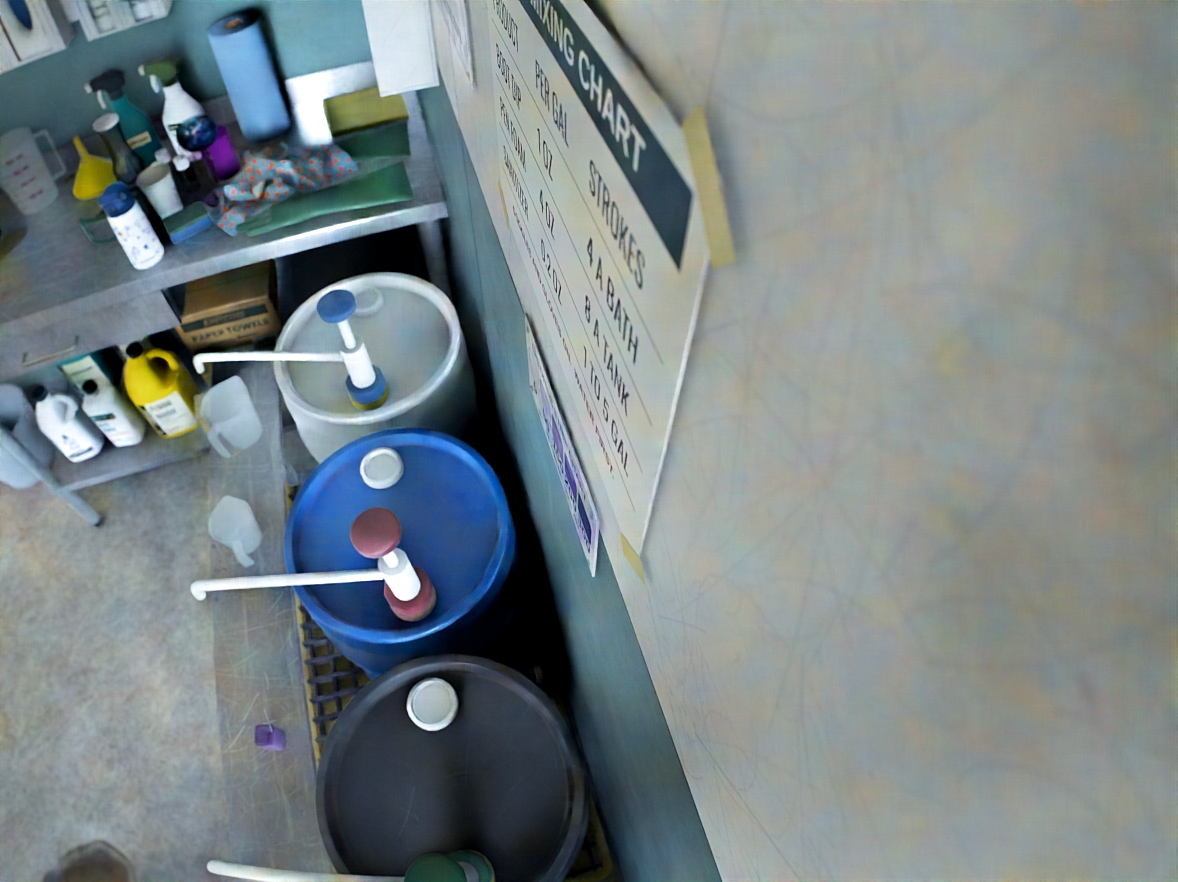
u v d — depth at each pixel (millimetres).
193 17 1311
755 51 149
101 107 1386
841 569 173
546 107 349
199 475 1958
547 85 335
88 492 1914
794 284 163
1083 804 96
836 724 193
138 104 1421
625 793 816
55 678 1583
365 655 1000
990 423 108
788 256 163
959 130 97
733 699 291
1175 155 62
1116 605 86
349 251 1760
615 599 537
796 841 246
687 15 176
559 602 1061
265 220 1280
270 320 1835
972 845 131
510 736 880
